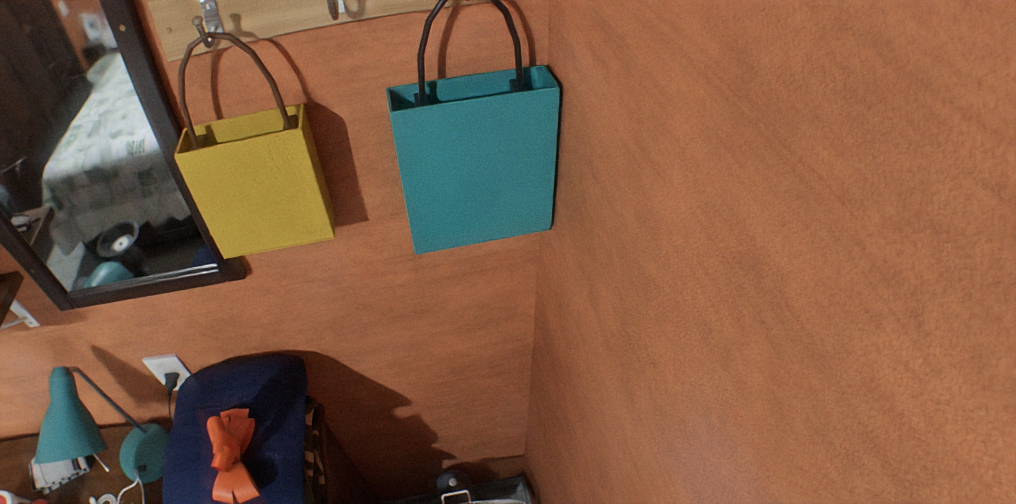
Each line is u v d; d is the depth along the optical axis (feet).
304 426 2.806
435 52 2.099
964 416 0.574
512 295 3.325
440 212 2.361
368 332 3.267
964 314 0.564
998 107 0.484
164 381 3.151
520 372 4.033
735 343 1.189
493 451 5.065
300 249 2.664
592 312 2.275
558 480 3.706
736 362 1.193
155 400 3.329
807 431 0.934
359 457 4.552
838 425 0.839
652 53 1.339
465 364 3.773
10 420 3.156
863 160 0.717
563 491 3.589
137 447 3.180
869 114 0.685
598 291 2.149
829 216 0.819
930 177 0.593
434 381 3.849
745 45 0.954
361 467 4.725
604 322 2.138
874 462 0.745
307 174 2.056
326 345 3.269
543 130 2.175
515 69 2.159
